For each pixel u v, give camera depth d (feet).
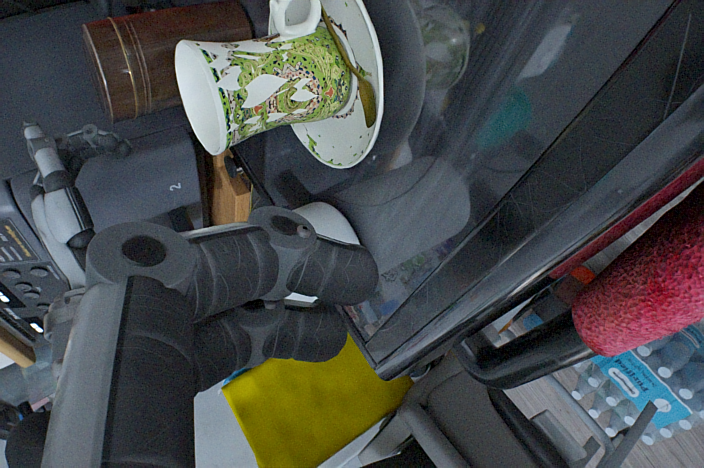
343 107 0.731
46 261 1.285
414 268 0.782
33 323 1.644
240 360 0.228
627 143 0.384
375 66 0.596
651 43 0.331
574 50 0.399
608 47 0.371
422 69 0.577
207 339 0.213
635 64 0.349
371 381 2.422
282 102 0.621
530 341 0.895
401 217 0.753
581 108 0.418
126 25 0.798
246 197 1.544
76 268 0.769
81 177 1.110
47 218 0.769
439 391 2.173
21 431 0.191
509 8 0.437
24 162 1.071
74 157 0.907
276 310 0.244
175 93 0.929
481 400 2.173
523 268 0.561
